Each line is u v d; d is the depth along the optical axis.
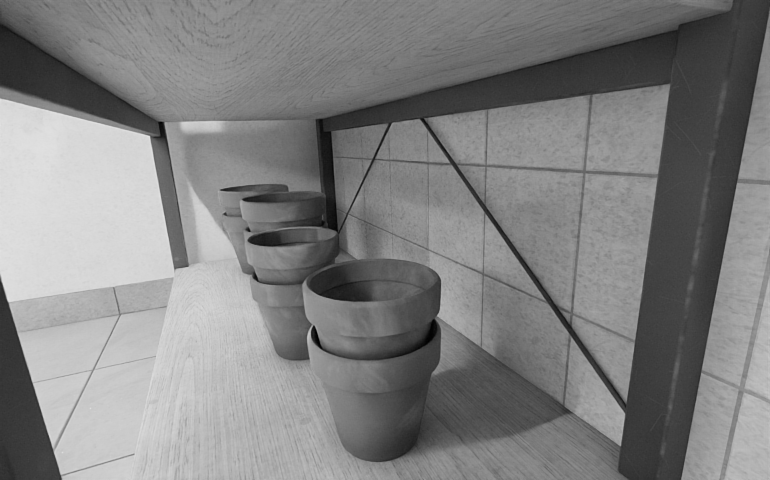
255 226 0.714
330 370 0.339
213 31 0.235
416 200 0.705
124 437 0.596
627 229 0.353
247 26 0.228
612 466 0.363
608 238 0.371
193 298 0.813
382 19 0.226
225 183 1.088
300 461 0.383
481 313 0.574
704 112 0.258
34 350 0.875
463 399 0.464
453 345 0.586
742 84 0.252
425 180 0.666
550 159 0.420
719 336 0.298
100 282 1.019
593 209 0.381
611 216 0.365
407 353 0.344
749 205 0.271
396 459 0.381
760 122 0.259
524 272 0.480
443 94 0.543
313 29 0.240
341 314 0.318
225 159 1.075
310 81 0.437
